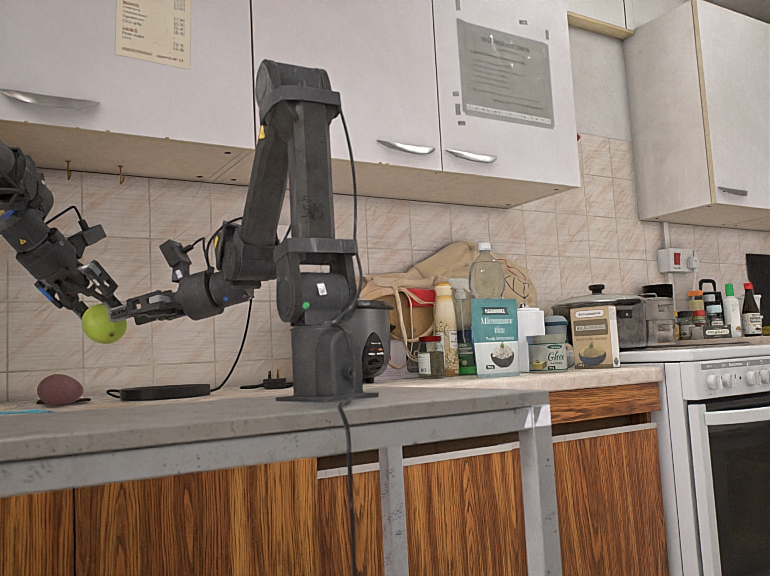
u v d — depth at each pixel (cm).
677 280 271.2
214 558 113.0
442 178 185.9
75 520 103.5
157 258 169.0
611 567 169.2
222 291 109.4
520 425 76.2
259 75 90.4
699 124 242.3
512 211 230.6
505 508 152.7
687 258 267.4
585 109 255.1
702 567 175.9
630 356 192.9
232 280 106.7
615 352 184.5
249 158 158.7
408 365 186.7
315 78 90.3
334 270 87.3
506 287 211.4
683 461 178.7
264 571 117.0
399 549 103.2
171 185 172.8
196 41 147.0
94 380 158.7
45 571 100.4
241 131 150.0
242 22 153.0
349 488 61.6
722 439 179.2
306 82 89.6
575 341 189.9
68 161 153.4
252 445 60.8
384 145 167.2
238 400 89.5
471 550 146.8
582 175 250.0
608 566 168.7
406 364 186.5
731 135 245.7
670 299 226.0
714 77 244.2
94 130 134.4
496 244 225.4
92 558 103.8
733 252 292.5
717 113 242.7
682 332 247.6
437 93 179.6
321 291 81.8
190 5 147.1
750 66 257.0
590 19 253.4
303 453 63.1
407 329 187.1
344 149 162.9
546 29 202.8
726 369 183.1
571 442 167.0
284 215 187.7
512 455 157.2
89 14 136.3
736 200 242.8
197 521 112.3
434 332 188.7
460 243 212.5
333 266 87.5
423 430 69.8
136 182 168.5
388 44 172.8
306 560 121.1
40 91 130.1
